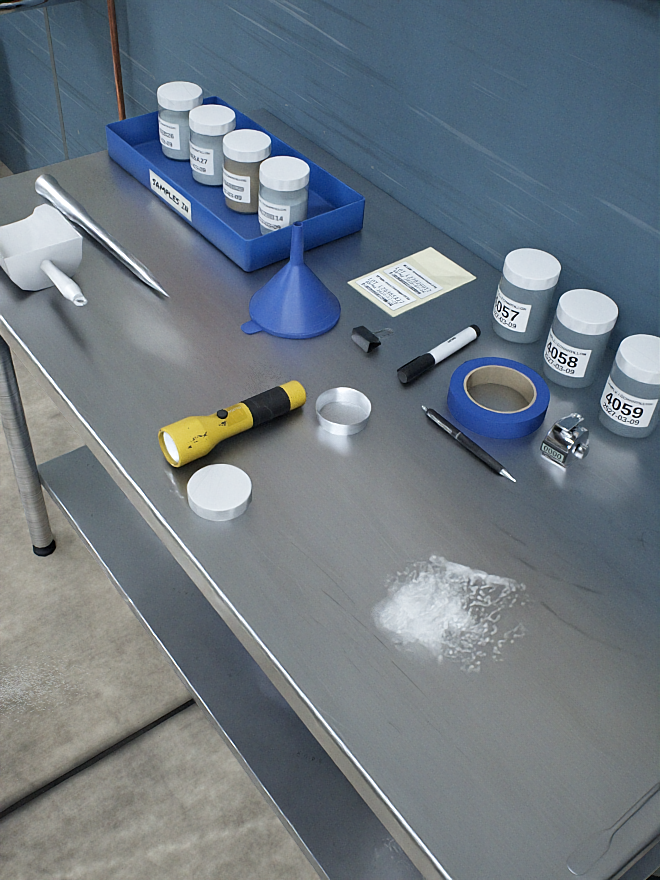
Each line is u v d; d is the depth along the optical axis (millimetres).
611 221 1097
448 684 814
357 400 1062
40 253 1158
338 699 797
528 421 1029
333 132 1468
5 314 1151
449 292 1235
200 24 1662
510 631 857
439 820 727
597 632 861
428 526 942
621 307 1135
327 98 1447
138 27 1852
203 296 1200
